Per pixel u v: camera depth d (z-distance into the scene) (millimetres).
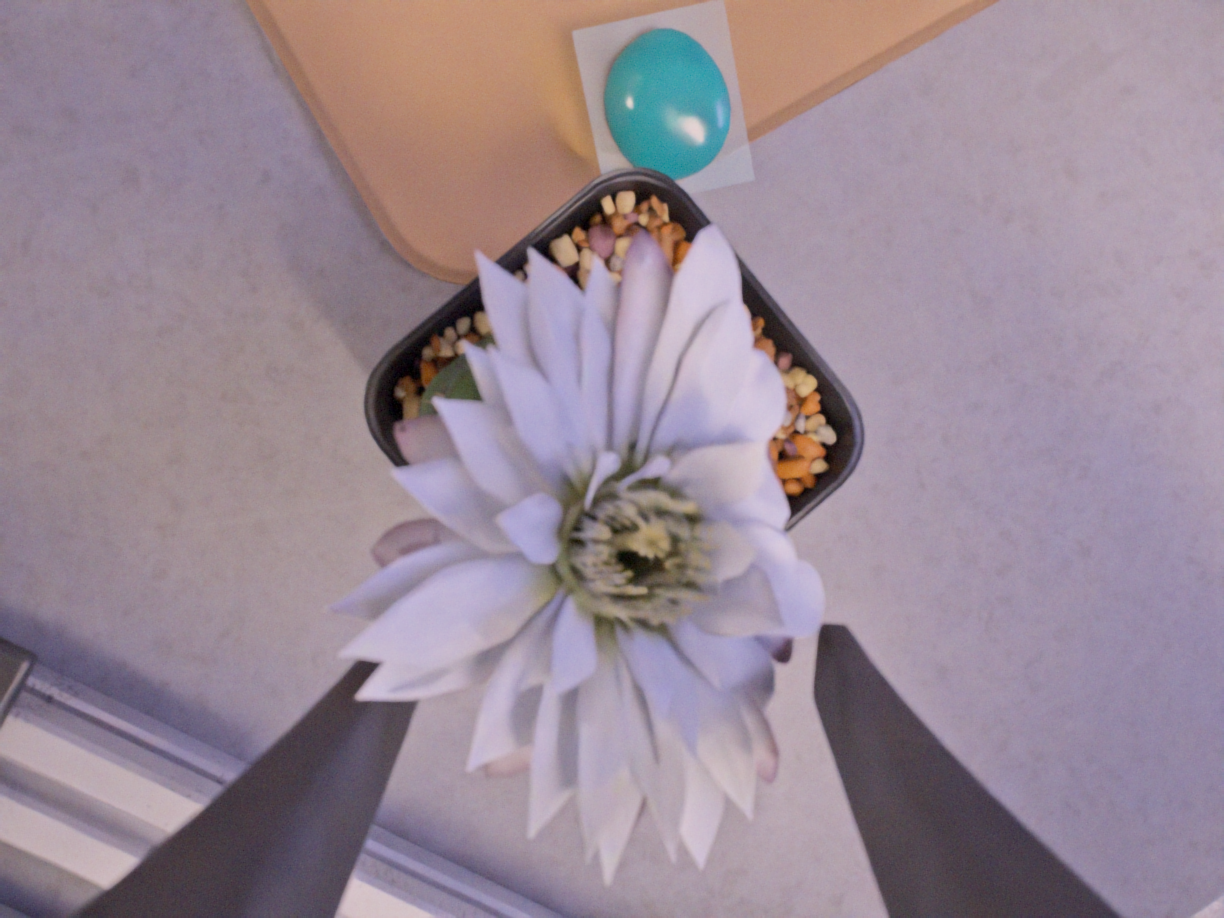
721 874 278
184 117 260
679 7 267
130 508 262
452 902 249
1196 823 290
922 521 280
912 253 278
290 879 73
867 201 276
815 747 280
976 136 278
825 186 275
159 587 263
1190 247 285
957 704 283
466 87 263
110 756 234
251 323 263
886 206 277
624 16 266
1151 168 283
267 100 262
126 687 263
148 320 261
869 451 278
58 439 260
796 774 279
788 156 274
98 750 234
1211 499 287
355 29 260
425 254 263
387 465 267
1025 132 279
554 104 265
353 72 260
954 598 282
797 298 275
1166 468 286
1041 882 72
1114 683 287
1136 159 282
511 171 264
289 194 263
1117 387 284
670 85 247
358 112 261
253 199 262
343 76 260
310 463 265
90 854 234
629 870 276
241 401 263
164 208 260
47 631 261
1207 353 286
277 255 263
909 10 272
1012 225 280
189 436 263
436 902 245
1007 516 282
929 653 282
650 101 248
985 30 278
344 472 266
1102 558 285
